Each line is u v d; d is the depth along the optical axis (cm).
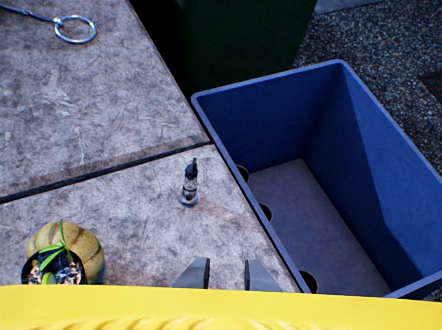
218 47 128.8
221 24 122.2
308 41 249.0
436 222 97.7
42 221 67.8
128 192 72.3
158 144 77.4
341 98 112.4
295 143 129.0
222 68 136.9
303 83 108.8
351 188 120.1
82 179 74.6
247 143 118.7
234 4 118.7
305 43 247.8
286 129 121.4
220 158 78.6
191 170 66.0
